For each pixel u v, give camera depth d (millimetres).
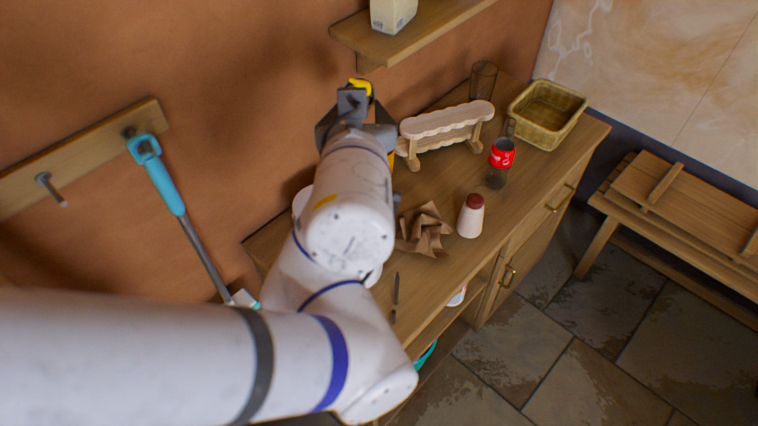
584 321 1775
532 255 1619
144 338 304
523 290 1858
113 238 812
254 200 1038
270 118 936
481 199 1018
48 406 253
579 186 2051
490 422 1548
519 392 1610
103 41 624
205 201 928
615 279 1890
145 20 650
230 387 349
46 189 658
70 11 575
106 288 861
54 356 257
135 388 291
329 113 776
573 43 1686
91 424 275
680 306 1814
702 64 1428
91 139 668
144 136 675
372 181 535
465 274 1026
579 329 1755
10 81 568
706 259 1453
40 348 253
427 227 1066
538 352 1699
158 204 845
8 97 576
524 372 1654
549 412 1567
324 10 885
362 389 481
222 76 796
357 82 748
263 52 833
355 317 533
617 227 1951
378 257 516
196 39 723
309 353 420
